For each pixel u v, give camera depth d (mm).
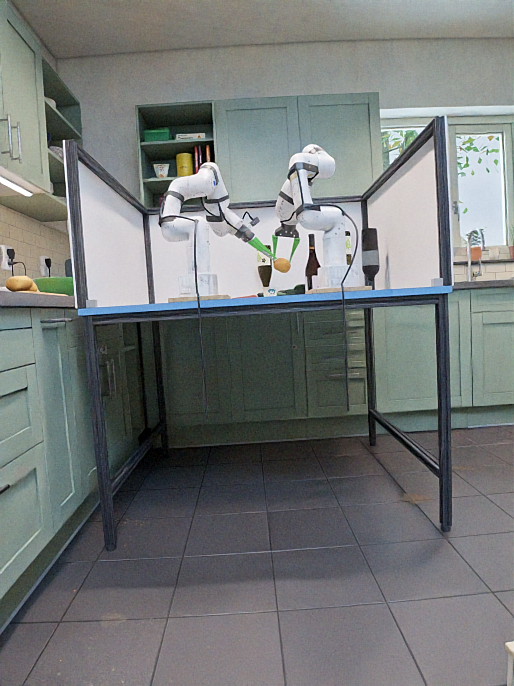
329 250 1507
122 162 3080
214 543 1542
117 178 3089
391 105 3073
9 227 2299
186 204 3090
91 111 3050
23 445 1206
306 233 2448
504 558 1323
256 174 2784
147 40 2893
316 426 2696
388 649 1003
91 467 1729
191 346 2592
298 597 1219
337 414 2626
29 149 1914
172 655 1027
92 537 1629
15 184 1891
